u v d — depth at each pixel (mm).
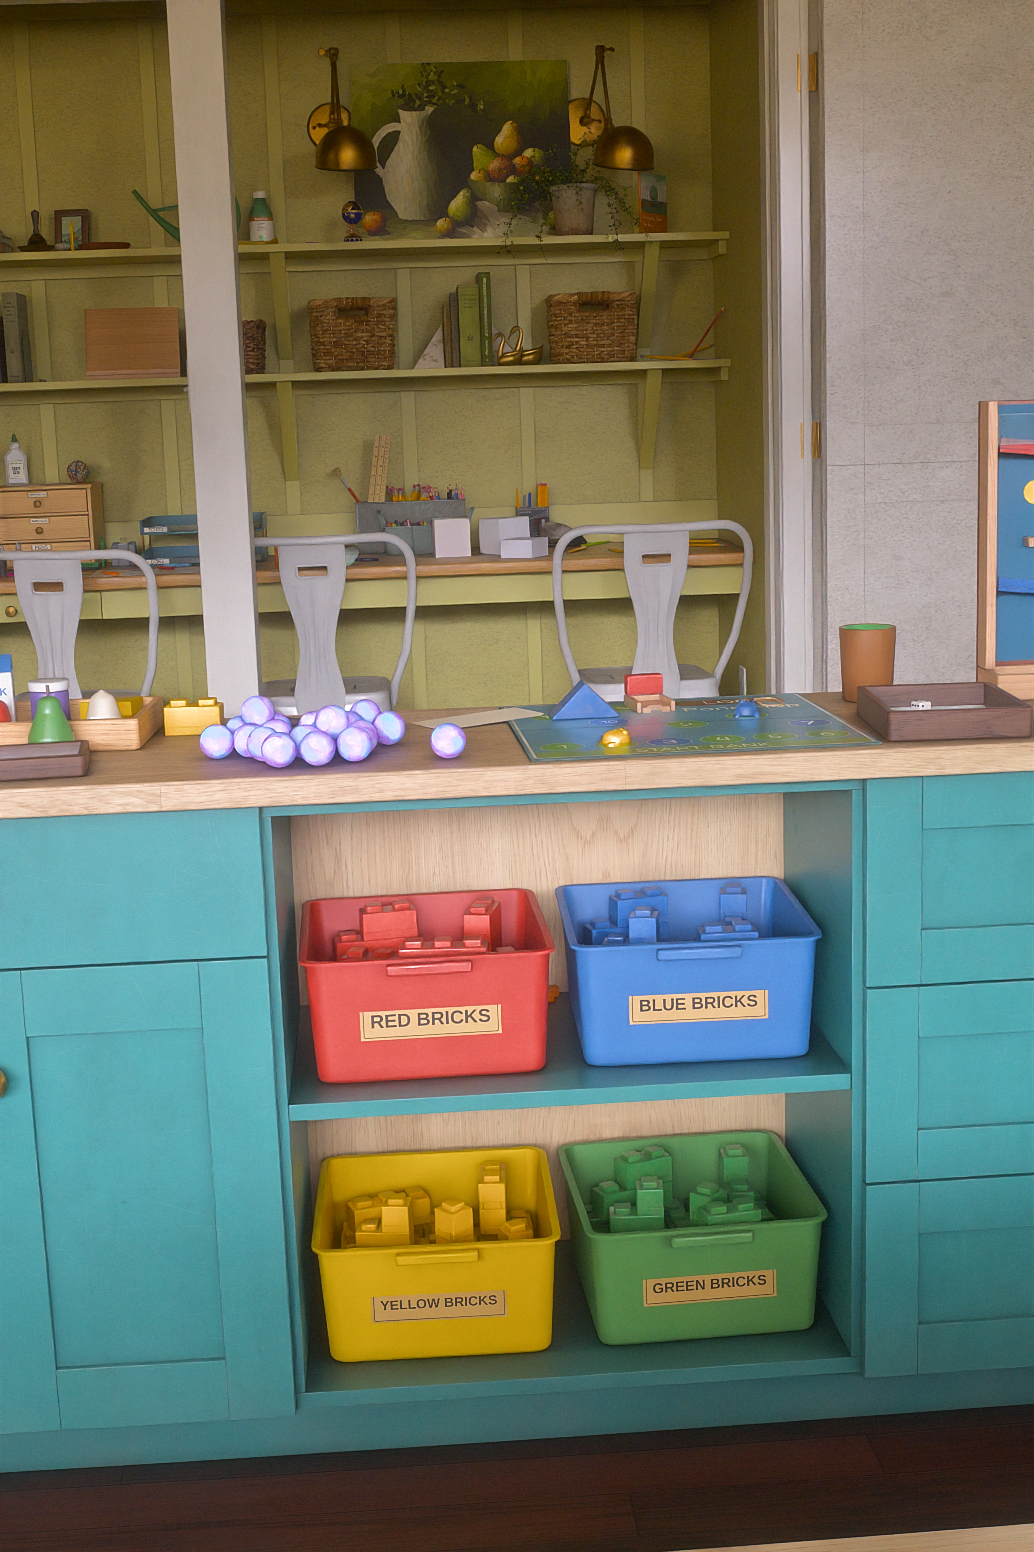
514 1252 2126
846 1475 2069
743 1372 2119
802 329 4337
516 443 5284
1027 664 2312
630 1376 2110
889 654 2248
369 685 4947
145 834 1942
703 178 5187
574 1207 2294
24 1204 2005
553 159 5088
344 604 4850
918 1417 2182
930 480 4331
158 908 1957
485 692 5405
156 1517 2033
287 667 5353
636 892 2299
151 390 5171
